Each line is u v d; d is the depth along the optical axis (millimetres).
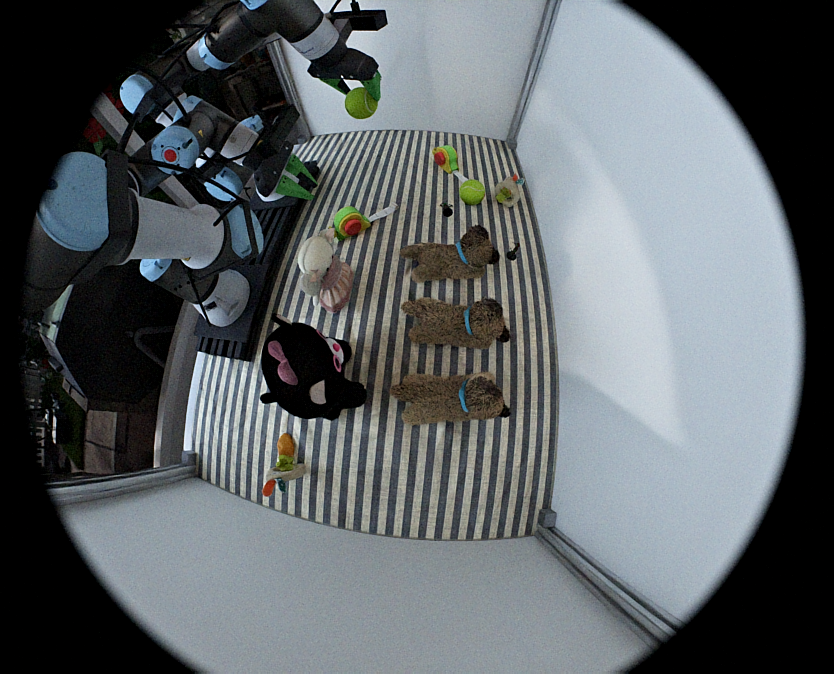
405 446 386
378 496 361
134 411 939
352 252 497
